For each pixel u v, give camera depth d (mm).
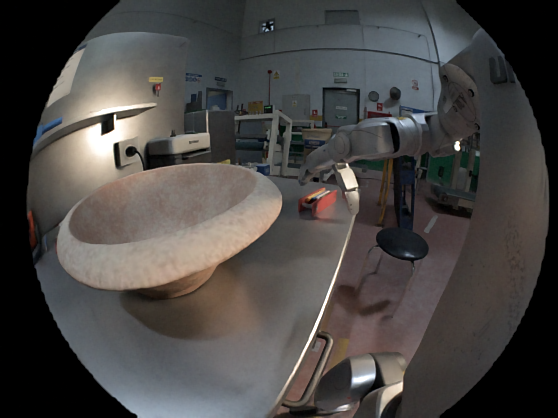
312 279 224
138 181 258
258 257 262
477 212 69
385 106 4171
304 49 4324
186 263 97
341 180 343
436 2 1549
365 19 3299
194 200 294
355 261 1543
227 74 4896
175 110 670
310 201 421
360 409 125
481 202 64
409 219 1891
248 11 4282
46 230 184
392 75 3767
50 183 205
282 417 443
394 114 4148
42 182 158
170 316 154
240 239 125
